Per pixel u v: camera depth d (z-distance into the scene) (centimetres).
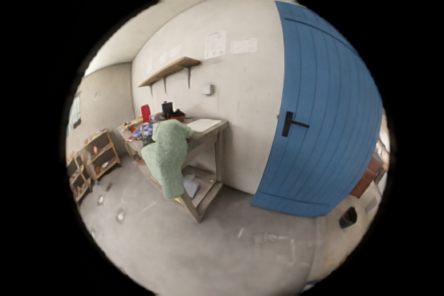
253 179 101.3
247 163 94.5
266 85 55.5
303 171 57.0
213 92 73.9
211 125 68.2
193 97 83.8
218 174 105.9
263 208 96.2
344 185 39.9
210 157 112.9
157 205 87.9
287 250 47.1
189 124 70.8
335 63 14.5
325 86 27.5
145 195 94.9
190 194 92.0
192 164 137.5
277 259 41.4
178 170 41.2
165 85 89.5
